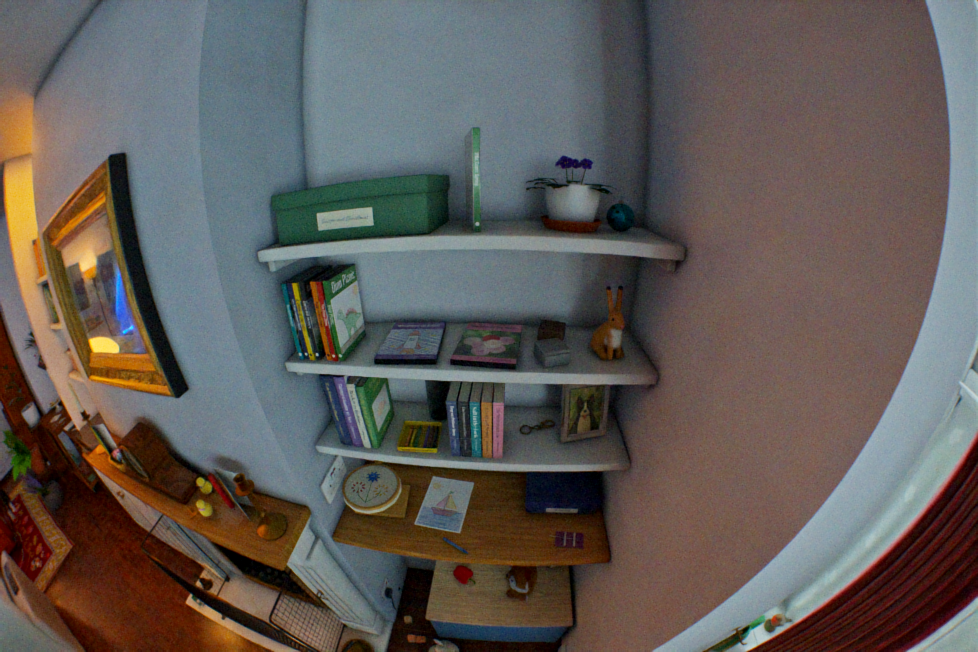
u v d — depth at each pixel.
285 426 0.709
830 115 0.158
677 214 0.553
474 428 0.773
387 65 0.598
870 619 0.193
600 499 0.932
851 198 0.166
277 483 0.758
